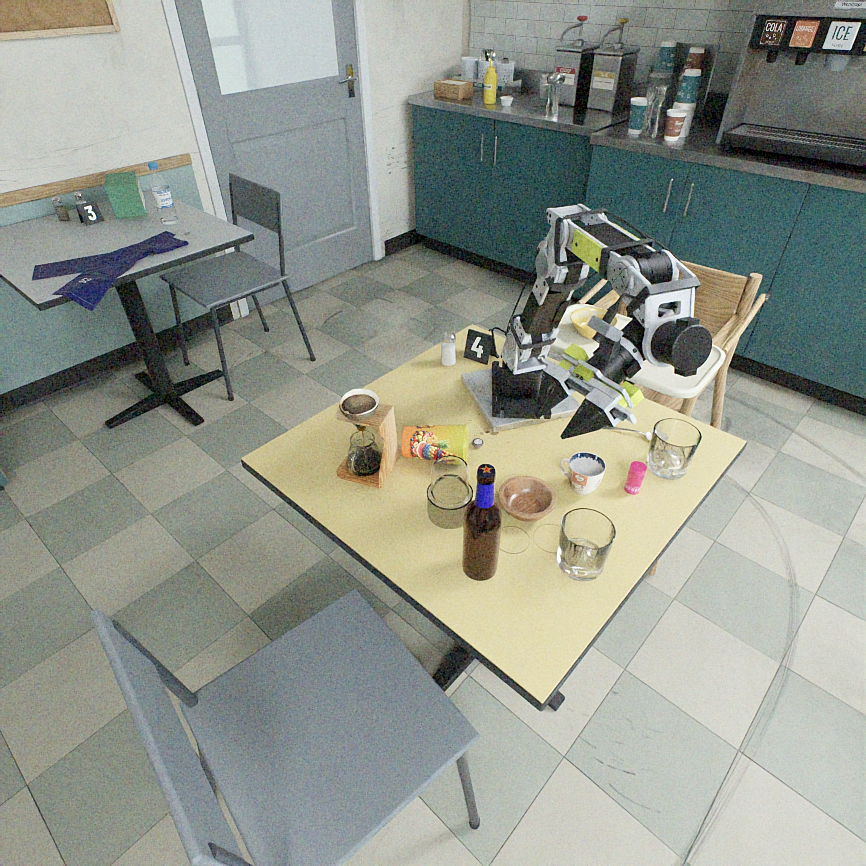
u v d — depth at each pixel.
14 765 1.458
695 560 1.908
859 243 2.146
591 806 1.370
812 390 2.566
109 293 2.639
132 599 1.818
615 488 1.125
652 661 1.641
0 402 2.511
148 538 2.004
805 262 2.290
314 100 2.987
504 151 3.081
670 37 2.780
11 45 2.064
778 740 1.480
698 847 1.307
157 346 2.442
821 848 1.309
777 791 1.393
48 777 1.435
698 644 1.680
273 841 0.933
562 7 3.045
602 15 2.935
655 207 2.581
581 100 3.054
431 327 3.096
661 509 1.082
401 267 3.682
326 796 0.980
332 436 1.255
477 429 1.267
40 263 1.962
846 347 2.334
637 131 2.576
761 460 2.271
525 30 3.231
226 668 1.639
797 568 1.880
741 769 1.429
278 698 1.107
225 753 1.034
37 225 2.230
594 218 0.965
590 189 2.747
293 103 2.911
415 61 3.344
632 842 1.316
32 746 1.491
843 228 2.157
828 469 2.229
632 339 0.837
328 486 1.138
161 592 1.836
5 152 2.173
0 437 2.431
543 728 1.504
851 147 2.139
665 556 1.921
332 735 1.054
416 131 3.420
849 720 1.517
